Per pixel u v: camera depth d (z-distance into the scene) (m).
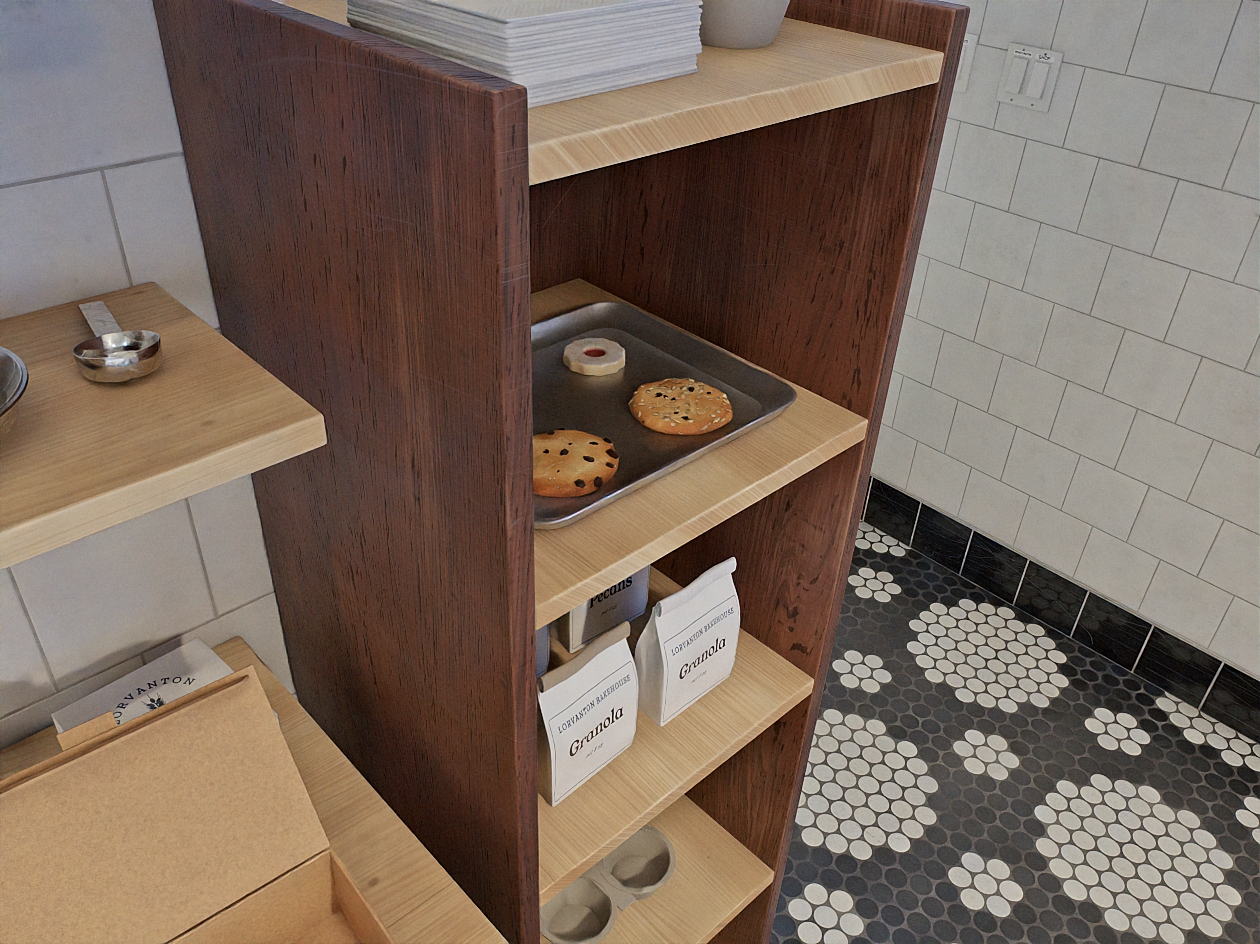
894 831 1.954
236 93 0.695
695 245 1.012
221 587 1.023
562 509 0.790
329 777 0.915
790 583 1.095
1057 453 2.278
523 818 0.812
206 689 0.736
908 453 2.587
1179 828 1.987
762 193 0.925
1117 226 1.999
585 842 0.940
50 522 0.575
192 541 0.976
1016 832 1.964
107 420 0.656
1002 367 2.299
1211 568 2.115
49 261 0.776
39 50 0.710
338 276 0.684
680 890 1.301
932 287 2.356
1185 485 2.091
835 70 0.685
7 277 0.760
